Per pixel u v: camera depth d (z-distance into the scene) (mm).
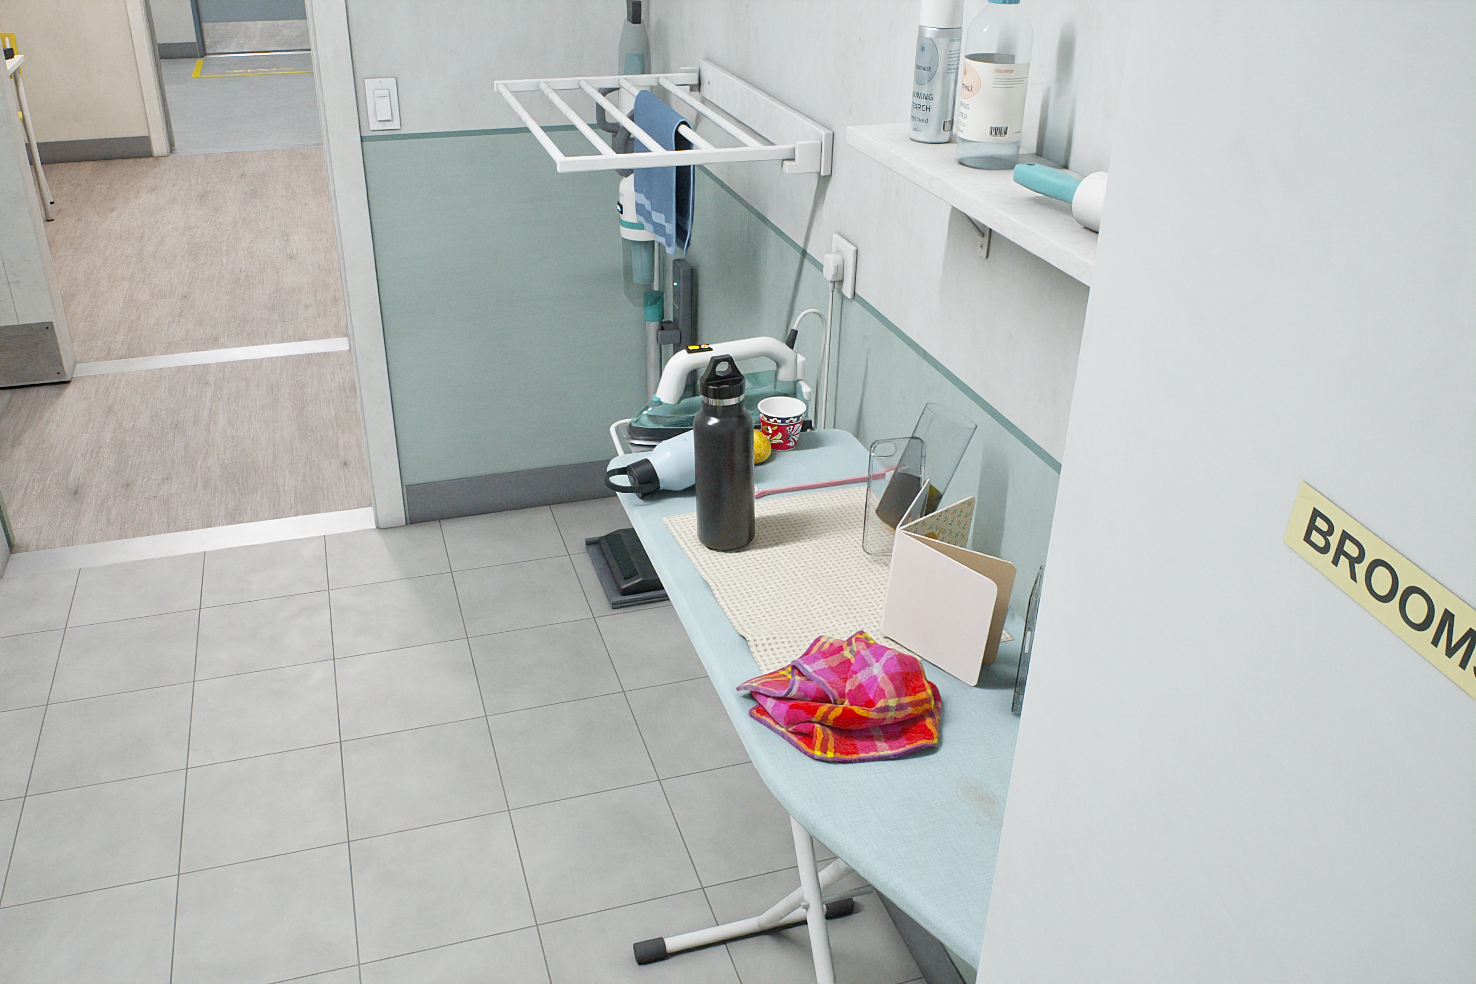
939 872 1099
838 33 1914
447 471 3331
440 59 2848
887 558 1562
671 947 2096
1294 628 424
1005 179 1323
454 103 2902
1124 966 556
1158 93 454
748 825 2387
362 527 3341
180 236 5568
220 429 3847
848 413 2082
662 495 1697
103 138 6719
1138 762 525
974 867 1105
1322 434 399
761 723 1274
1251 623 445
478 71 2886
